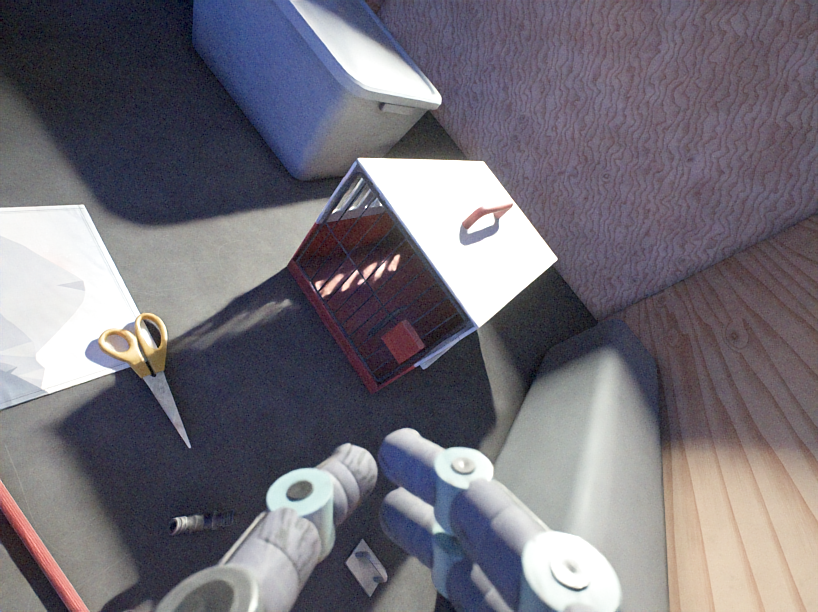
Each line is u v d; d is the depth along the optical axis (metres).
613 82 1.305
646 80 1.255
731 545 0.495
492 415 0.854
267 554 0.068
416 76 0.871
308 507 0.079
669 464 0.685
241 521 0.450
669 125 1.266
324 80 0.670
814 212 1.151
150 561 0.382
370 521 0.549
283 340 0.615
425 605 0.535
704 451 0.657
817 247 0.977
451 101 1.641
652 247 1.429
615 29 1.249
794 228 1.157
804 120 1.091
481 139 1.632
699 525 0.548
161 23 0.841
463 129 1.659
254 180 0.767
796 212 1.174
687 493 0.608
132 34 0.765
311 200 0.848
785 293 0.898
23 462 0.362
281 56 0.708
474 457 0.083
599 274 1.573
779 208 1.192
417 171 0.616
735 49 1.114
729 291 1.090
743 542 0.488
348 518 0.531
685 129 1.247
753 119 1.149
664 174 1.324
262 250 0.685
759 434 0.612
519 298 1.270
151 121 0.679
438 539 0.083
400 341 0.558
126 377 0.452
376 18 0.909
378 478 0.593
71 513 0.365
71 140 0.564
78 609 0.330
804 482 0.502
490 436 0.812
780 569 0.436
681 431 0.736
